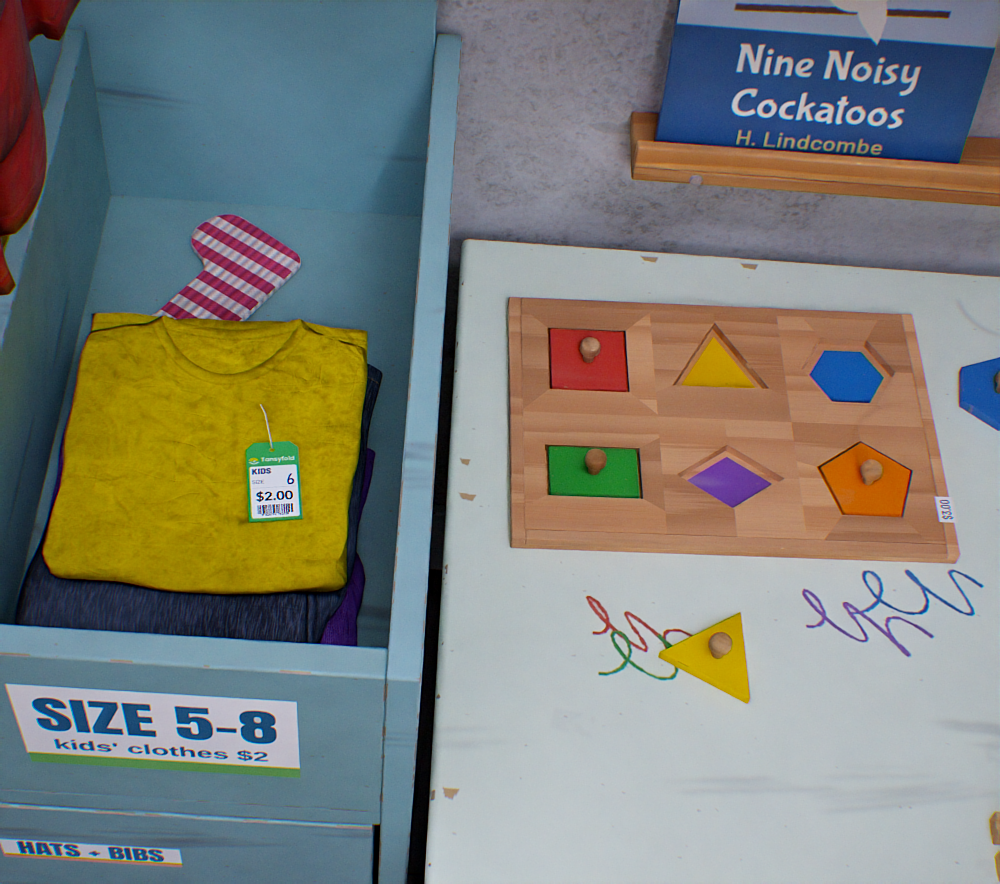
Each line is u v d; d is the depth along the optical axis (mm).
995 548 1149
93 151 1189
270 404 1066
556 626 1090
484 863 991
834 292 1281
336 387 1074
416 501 922
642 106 1222
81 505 1004
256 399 1068
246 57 1156
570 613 1097
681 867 997
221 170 1241
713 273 1284
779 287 1280
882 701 1073
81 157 1152
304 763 936
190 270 1225
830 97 1158
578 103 1222
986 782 1043
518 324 1225
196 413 1058
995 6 1106
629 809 1017
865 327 1245
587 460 1136
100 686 874
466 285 1261
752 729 1055
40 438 1086
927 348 1253
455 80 1127
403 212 1270
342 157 1227
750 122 1174
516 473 1146
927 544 1133
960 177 1182
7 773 960
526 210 1310
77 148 1137
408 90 1174
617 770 1032
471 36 1176
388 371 1181
